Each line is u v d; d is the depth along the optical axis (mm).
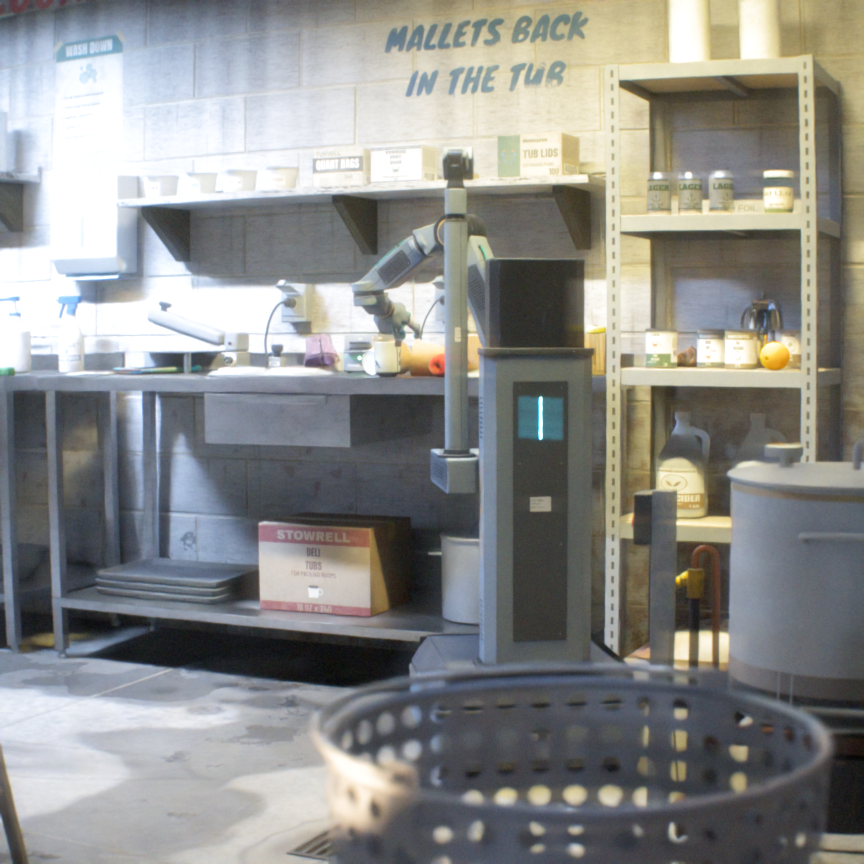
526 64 4545
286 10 4860
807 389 3837
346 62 4785
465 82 4628
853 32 4147
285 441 4263
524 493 3355
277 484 4996
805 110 3781
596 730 1365
